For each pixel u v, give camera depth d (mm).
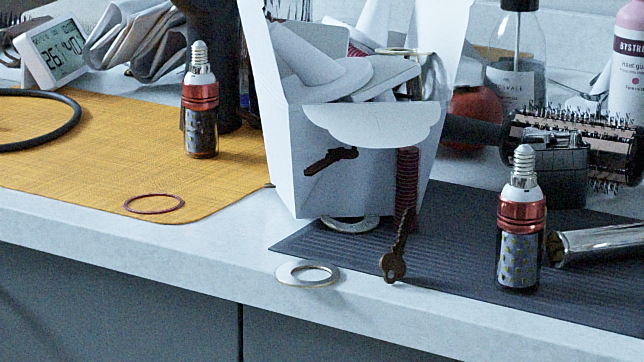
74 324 1085
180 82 1401
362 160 995
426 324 882
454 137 1138
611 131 1071
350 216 1018
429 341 885
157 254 985
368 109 966
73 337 1089
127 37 1324
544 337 843
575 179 1045
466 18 982
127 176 1115
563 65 1467
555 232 936
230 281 957
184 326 1025
